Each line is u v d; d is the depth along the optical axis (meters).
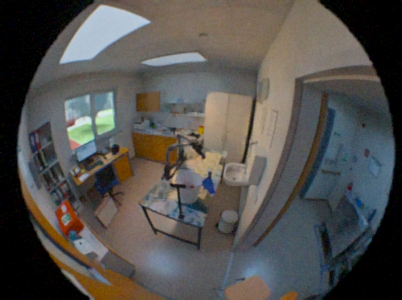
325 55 0.170
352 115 1.134
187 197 1.229
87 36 0.268
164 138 3.023
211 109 2.514
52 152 0.902
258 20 0.491
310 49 0.250
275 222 1.108
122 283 0.325
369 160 0.690
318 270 0.556
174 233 1.637
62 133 1.135
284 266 0.966
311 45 0.228
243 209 1.636
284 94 0.698
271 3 0.217
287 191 0.769
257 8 0.330
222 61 2.058
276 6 0.229
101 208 1.344
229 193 2.585
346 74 0.124
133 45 0.966
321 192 2.041
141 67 2.281
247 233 1.102
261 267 1.065
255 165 1.100
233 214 1.646
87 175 1.454
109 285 0.161
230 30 0.780
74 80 1.030
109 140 2.526
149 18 0.457
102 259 0.468
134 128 3.316
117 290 0.165
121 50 0.996
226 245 1.494
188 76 2.810
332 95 1.245
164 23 0.621
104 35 0.426
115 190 2.231
